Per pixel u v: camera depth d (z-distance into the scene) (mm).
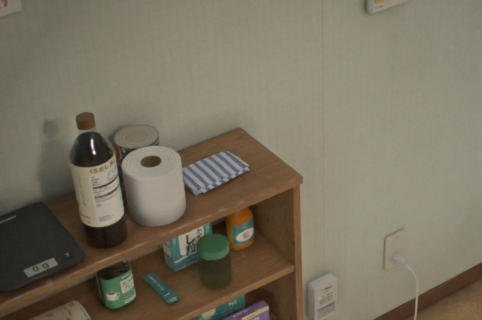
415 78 2292
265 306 2128
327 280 2460
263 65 1982
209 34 1854
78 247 1682
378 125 2302
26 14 1587
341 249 2471
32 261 1651
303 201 2285
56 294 1951
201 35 1844
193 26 1820
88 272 1674
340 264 2502
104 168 1594
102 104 1789
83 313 1860
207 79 1912
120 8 1698
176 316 1898
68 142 1787
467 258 2866
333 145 2244
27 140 1727
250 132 2062
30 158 1752
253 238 2072
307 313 2529
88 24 1675
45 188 1810
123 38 1738
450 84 2384
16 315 1900
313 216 2336
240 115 2018
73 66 1704
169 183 1708
